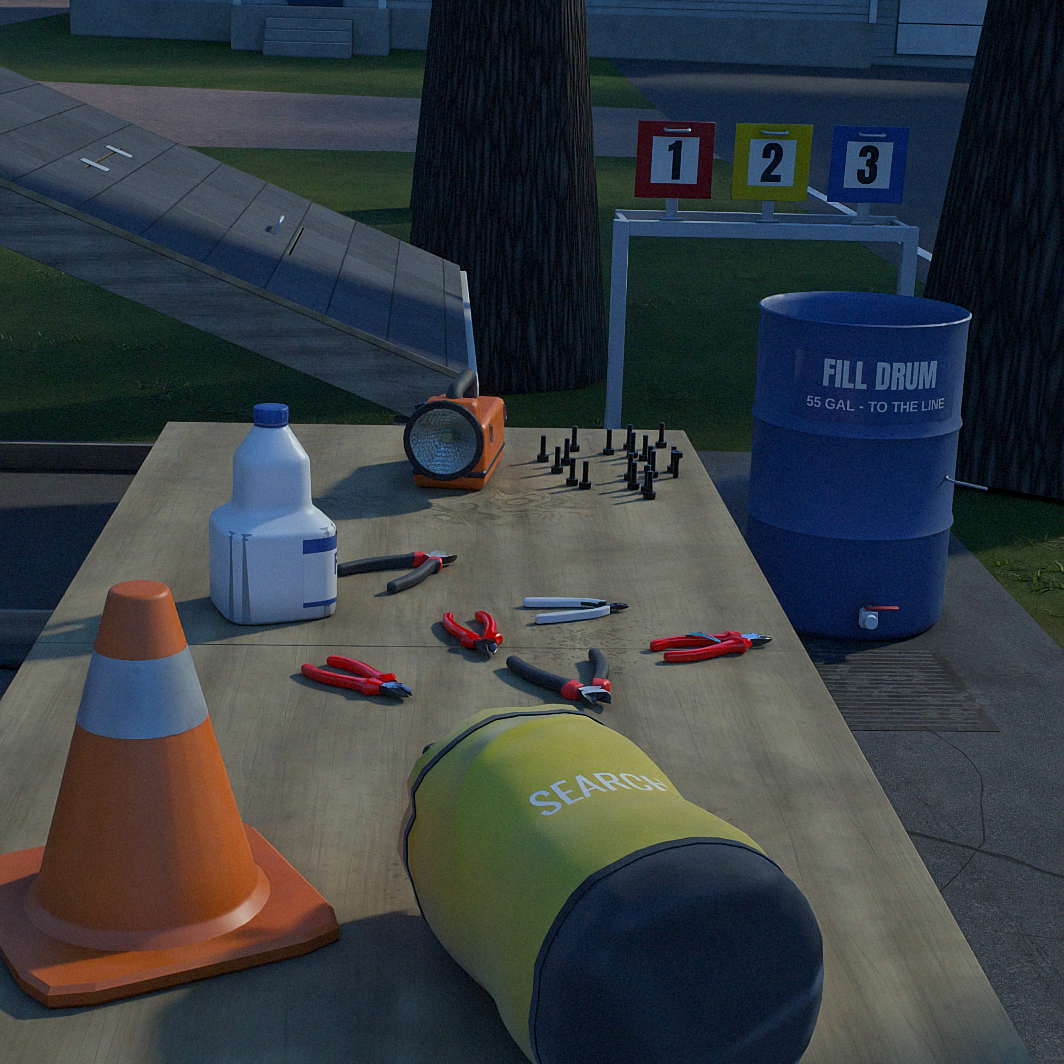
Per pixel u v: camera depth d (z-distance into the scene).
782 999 1.390
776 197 6.532
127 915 1.590
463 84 8.091
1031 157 6.662
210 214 5.571
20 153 5.168
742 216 6.758
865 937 1.685
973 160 6.902
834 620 5.254
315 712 2.161
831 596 5.238
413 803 1.601
